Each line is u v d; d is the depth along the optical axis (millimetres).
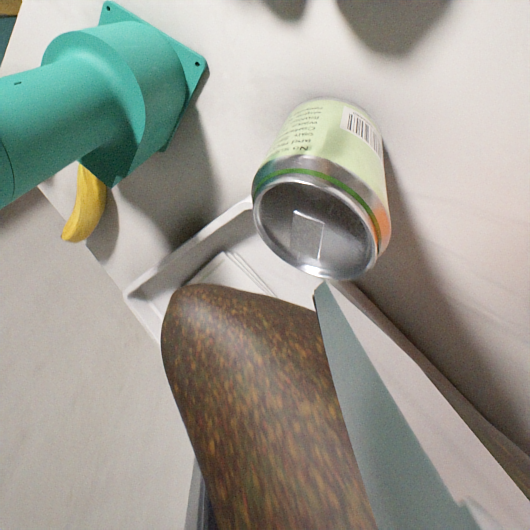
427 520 60
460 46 205
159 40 292
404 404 68
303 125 199
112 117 250
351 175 153
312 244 162
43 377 1023
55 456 992
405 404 68
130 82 248
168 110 286
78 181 412
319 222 156
